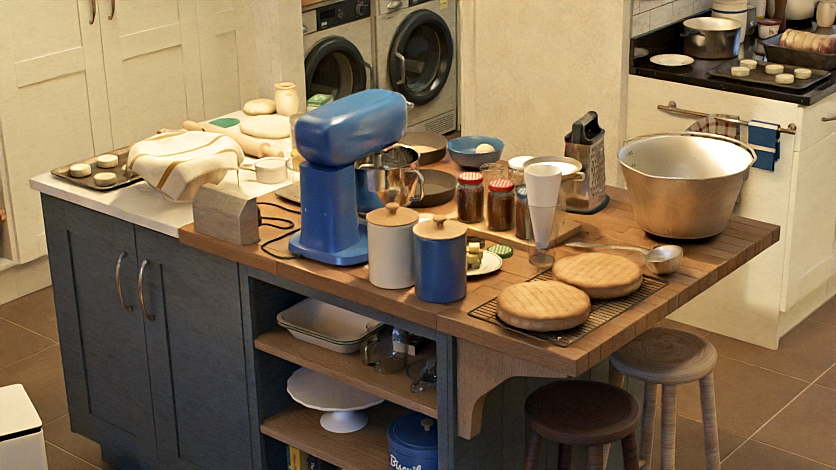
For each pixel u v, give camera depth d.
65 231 3.778
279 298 3.447
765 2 5.206
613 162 4.861
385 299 2.985
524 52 4.969
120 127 5.411
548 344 2.749
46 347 4.873
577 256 3.033
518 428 3.233
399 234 2.965
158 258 3.533
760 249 3.253
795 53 4.679
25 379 4.650
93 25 5.198
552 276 2.976
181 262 3.473
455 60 6.966
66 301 3.884
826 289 5.053
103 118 5.335
